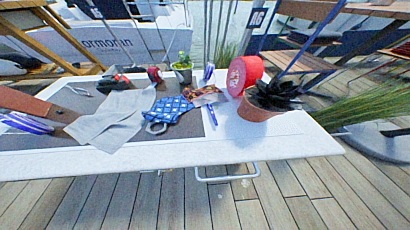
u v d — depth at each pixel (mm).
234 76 313
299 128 254
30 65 1062
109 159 215
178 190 582
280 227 485
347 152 703
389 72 1365
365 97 381
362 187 578
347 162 662
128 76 432
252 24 661
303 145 228
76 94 353
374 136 699
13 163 213
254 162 218
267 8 593
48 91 372
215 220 503
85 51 1063
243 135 244
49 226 498
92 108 308
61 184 609
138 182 610
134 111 292
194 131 252
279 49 1316
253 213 517
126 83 353
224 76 416
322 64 661
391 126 756
